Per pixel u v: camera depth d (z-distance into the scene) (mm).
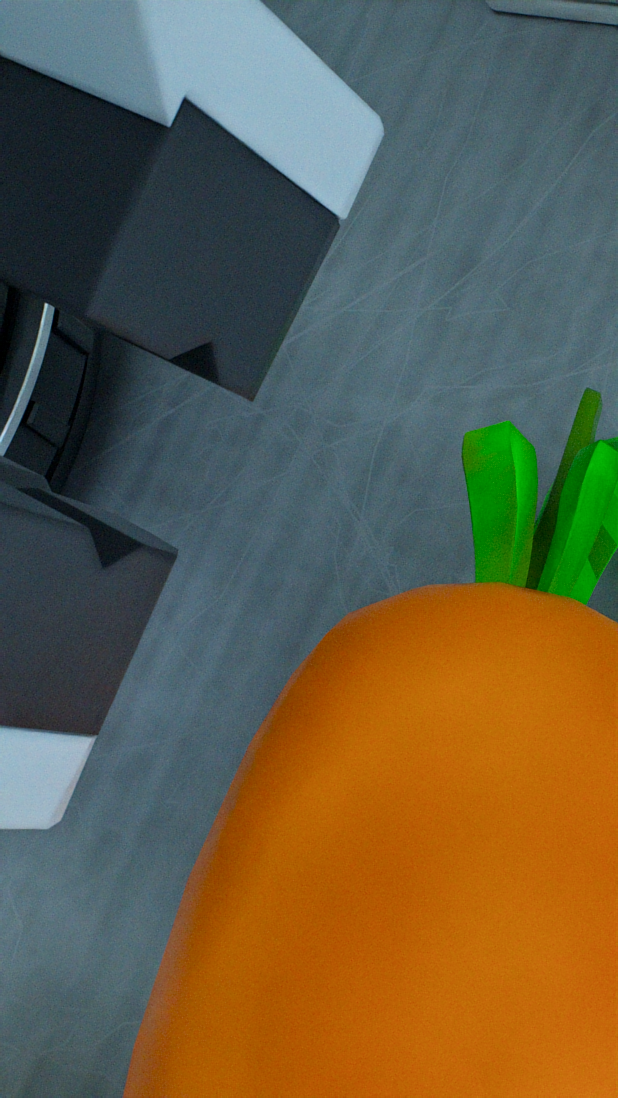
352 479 186
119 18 65
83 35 67
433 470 183
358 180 82
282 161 76
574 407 180
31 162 71
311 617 182
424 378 187
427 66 201
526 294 186
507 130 194
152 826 180
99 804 183
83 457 199
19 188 71
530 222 189
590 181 188
